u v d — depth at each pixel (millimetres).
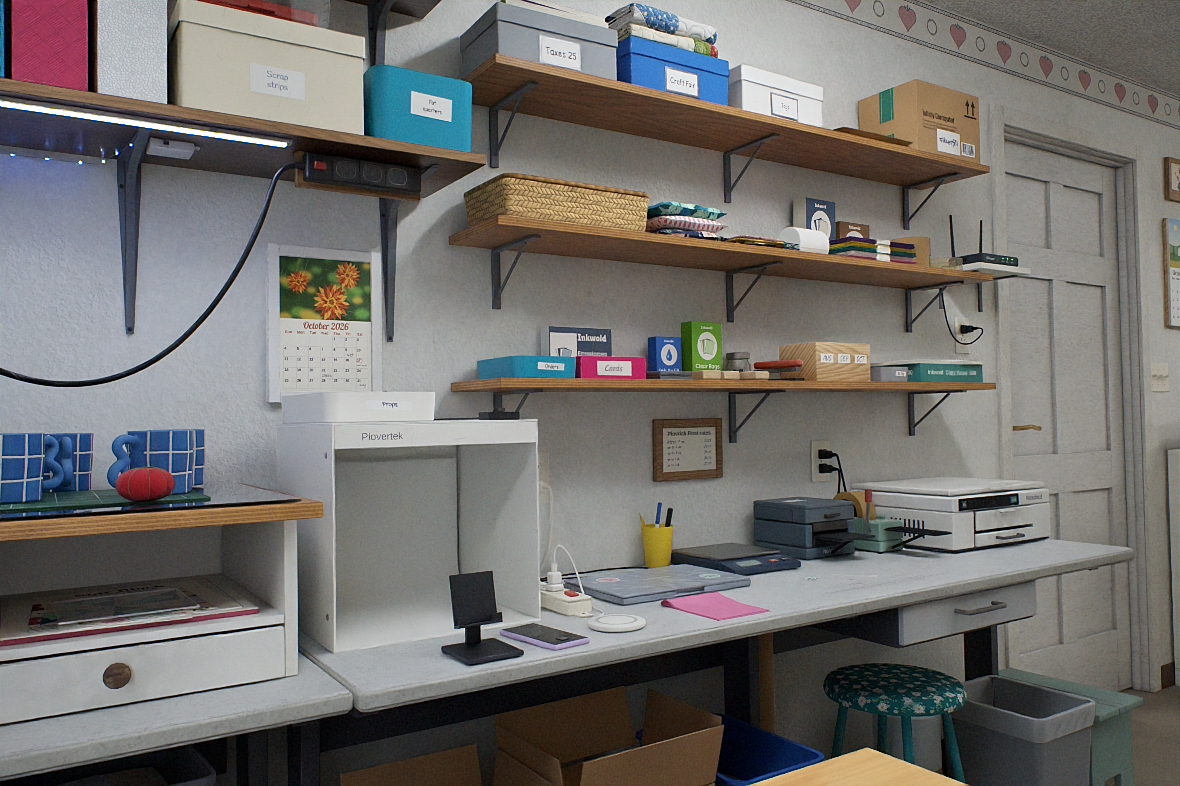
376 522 1743
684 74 2005
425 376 1876
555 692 1936
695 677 2240
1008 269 2747
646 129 2143
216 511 1152
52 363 1513
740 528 2337
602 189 1863
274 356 1693
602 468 2109
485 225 1762
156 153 1482
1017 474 3113
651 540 2090
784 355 2338
